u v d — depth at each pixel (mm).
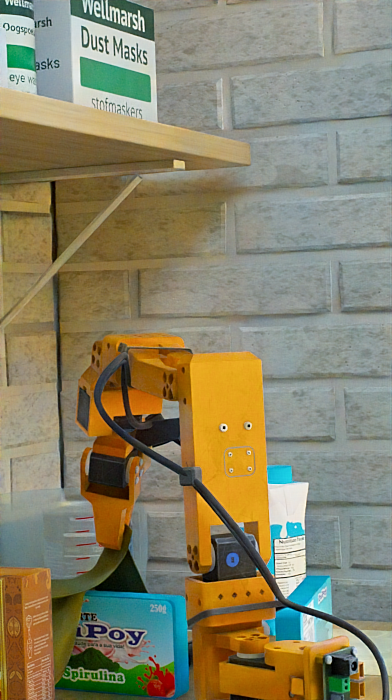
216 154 1432
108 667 1214
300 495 1436
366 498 1501
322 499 1520
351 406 1505
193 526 1012
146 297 1593
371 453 1498
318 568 1528
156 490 1595
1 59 1212
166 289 1584
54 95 1355
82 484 1184
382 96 1483
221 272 1558
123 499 1181
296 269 1525
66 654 1212
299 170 1521
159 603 1191
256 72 1540
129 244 1600
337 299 1512
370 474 1499
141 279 1595
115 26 1419
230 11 1550
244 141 1544
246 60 1540
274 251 1535
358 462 1503
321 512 1525
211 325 1568
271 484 1431
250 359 1026
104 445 1167
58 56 1352
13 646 1005
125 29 1436
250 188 1544
